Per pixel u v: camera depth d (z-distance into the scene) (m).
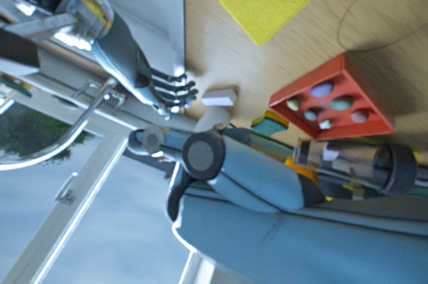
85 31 0.098
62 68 0.435
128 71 0.147
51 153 0.319
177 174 0.066
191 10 0.146
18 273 0.406
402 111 0.158
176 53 0.221
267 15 0.103
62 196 0.482
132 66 0.148
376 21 0.098
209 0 0.130
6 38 0.052
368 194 0.398
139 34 0.414
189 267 0.571
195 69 0.243
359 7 0.095
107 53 0.119
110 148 0.584
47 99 0.547
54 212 0.483
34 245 0.444
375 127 0.180
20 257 0.426
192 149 0.053
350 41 0.116
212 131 0.109
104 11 0.103
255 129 0.338
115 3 0.395
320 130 0.259
